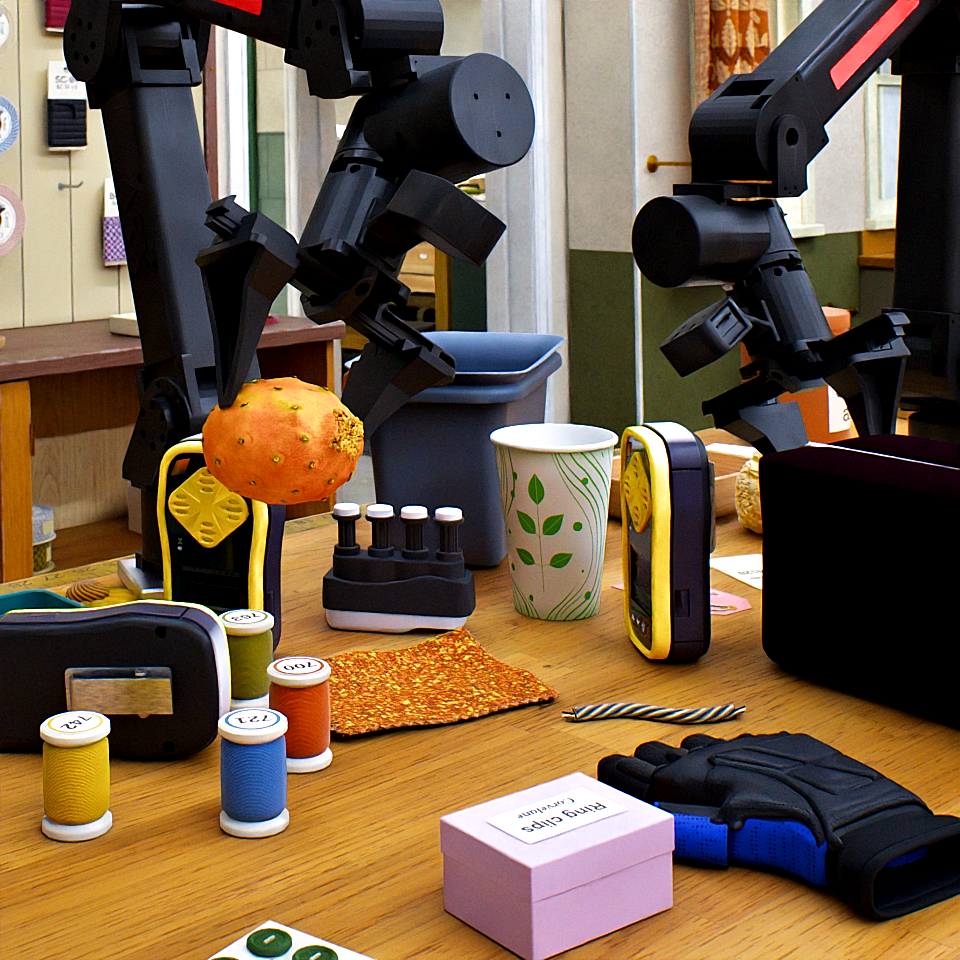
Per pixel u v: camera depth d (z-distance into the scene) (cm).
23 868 66.3
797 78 110.7
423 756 77.4
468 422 109.1
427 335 129.4
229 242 81.5
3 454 247.7
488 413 108.8
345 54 87.4
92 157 302.4
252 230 80.2
